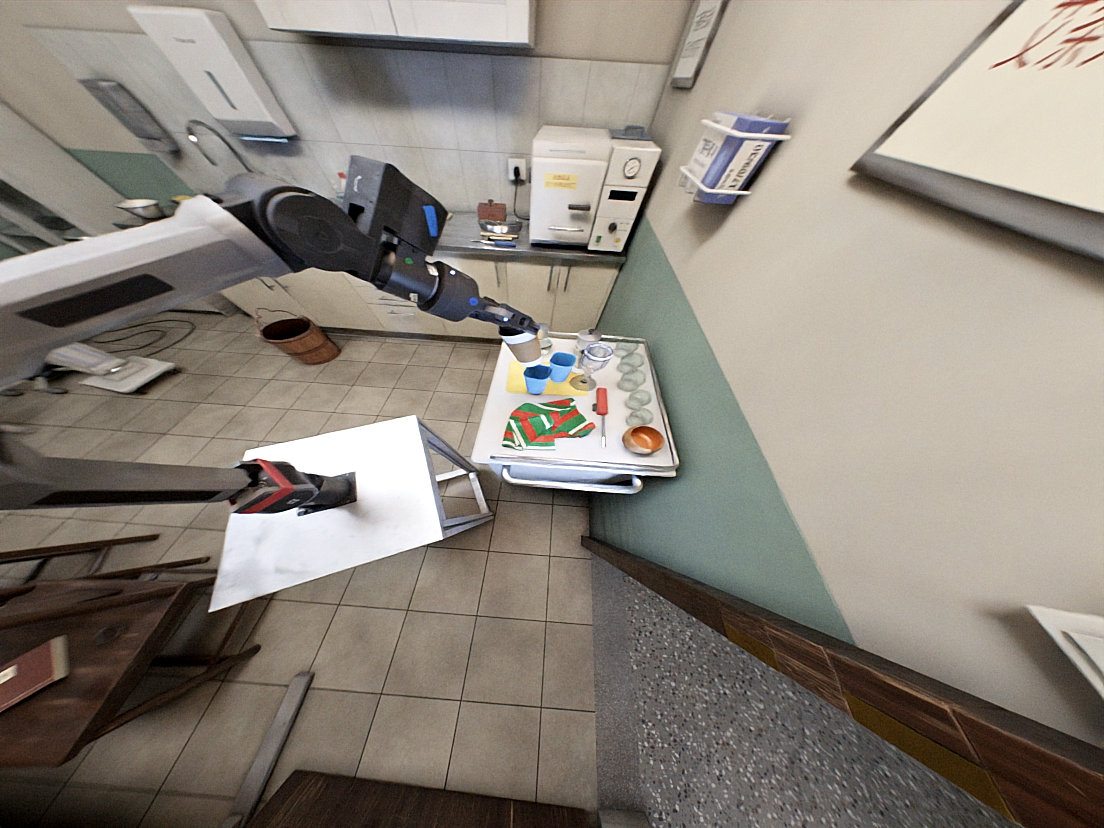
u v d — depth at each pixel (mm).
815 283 337
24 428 1421
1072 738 151
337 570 396
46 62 1062
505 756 823
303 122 1174
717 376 495
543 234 1129
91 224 1452
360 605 1039
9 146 1212
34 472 172
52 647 630
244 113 1087
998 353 195
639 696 914
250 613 1012
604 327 1472
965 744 165
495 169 1287
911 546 226
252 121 1110
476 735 847
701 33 718
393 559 1139
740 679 949
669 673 952
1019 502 180
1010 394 188
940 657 204
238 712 859
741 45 556
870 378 269
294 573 392
